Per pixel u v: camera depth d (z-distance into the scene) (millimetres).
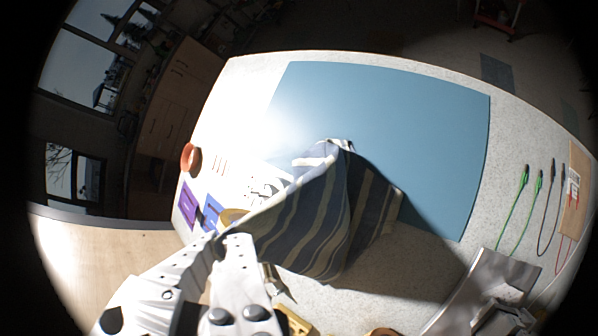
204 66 1277
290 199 135
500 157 161
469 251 159
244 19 1844
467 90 198
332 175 189
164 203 1313
